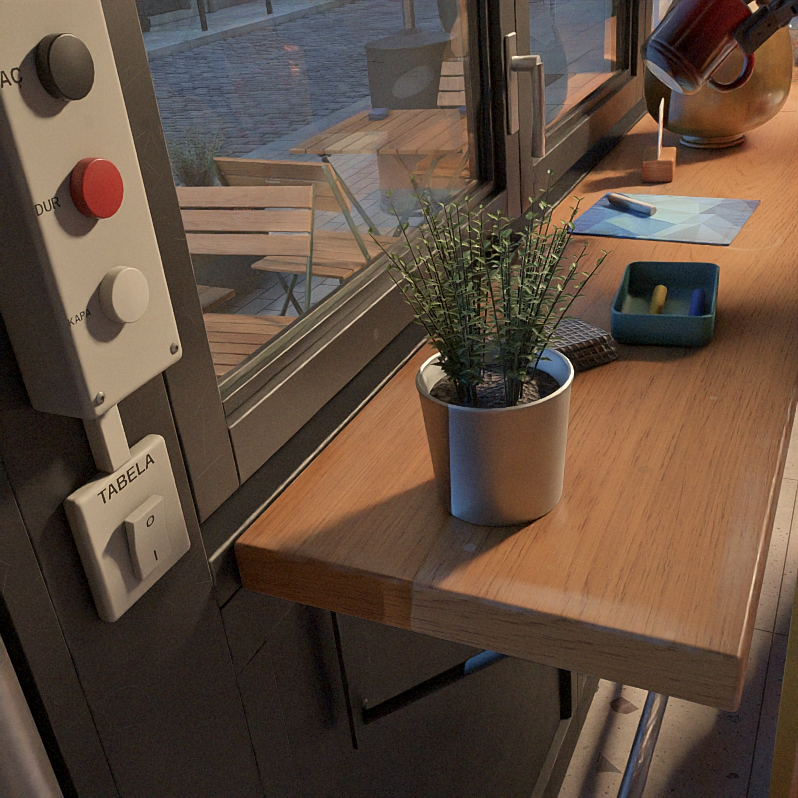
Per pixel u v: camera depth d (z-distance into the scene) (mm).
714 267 874
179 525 541
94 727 515
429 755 1068
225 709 633
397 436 709
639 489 617
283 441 660
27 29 367
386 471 667
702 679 493
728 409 696
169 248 523
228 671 630
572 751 1717
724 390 722
